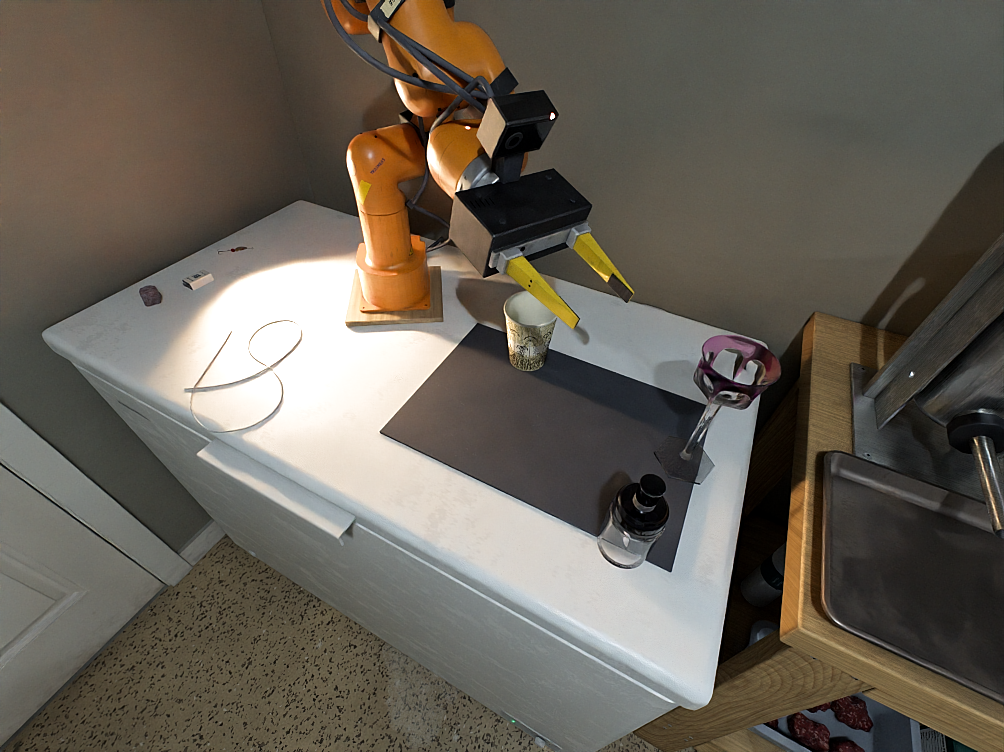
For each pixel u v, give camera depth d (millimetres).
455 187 511
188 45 891
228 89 986
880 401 661
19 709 1062
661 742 1050
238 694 1149
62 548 1018
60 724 1096
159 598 1300
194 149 968
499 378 732
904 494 570
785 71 662
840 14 601
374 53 937
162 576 1271
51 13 713
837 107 660
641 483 446
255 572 1359
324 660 1206
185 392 696
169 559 1272
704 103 731
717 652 475
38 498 940
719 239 853
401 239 768
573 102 820
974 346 534
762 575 1009
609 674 532
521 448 638
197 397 690
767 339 933
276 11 980
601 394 715
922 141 641
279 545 1030
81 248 854
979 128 608
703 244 872
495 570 523
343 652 1220
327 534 574
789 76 663
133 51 819
